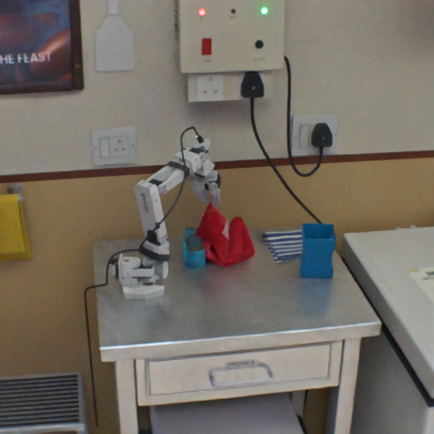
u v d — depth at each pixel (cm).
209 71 181.3
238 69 182.1
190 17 175.2
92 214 203.3
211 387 175.0
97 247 202.1
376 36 195.6
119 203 203.2
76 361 221.1
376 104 203.3
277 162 205.6
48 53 183.3
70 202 200.9
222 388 175.6
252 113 187.4
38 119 190.5
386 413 185.0
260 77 183.3
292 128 201.9
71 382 215.0
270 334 167.7
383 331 184.5
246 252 198.5
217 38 178.3
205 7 174.8
